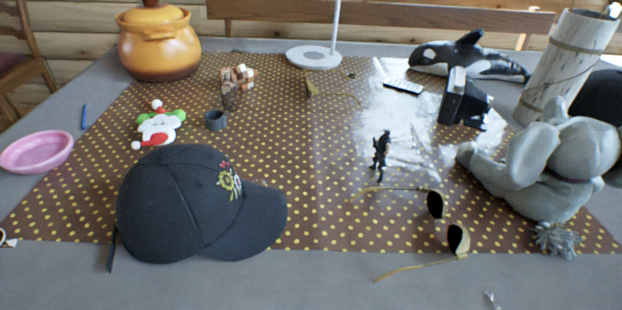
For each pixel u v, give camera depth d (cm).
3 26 166.8
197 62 93.2
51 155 61.3
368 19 147.7
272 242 46.7
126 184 42.7
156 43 82.3
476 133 74.8
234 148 66.8
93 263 44.3
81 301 39.9
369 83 94.4
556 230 47.3
